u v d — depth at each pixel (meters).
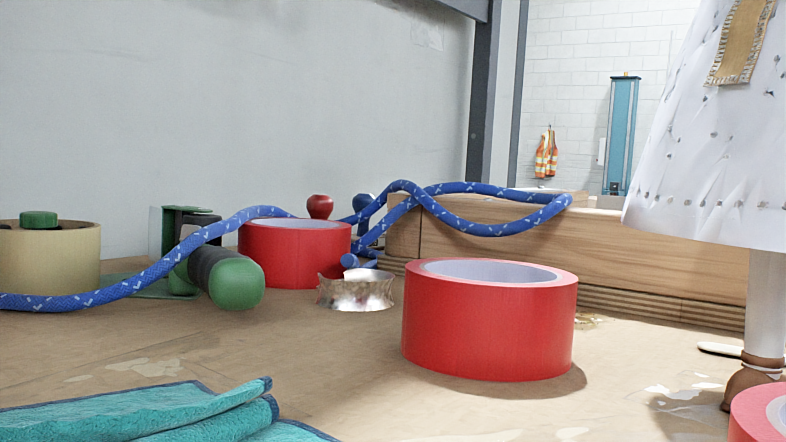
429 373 0.370
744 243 0.273
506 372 0.361
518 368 0.362
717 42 0.308
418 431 0.290
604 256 0.564
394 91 1.111
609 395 0.350
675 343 0.466
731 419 0.182
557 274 0.406
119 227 0.709
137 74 0.708
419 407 0.318
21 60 0.608
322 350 0.402
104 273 0.599
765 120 0.275
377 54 1.061
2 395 0.304
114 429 0.228
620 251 0.557
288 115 0.906
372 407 0.315
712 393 0.363
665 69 9.504
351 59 1.007
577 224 0.575
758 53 0.284
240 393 0.253
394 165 1.133
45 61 0.626
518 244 0.605
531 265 0.437
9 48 0.599
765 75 0.280
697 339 0.481
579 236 0.575
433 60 1.205
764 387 0.206
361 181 1.059
